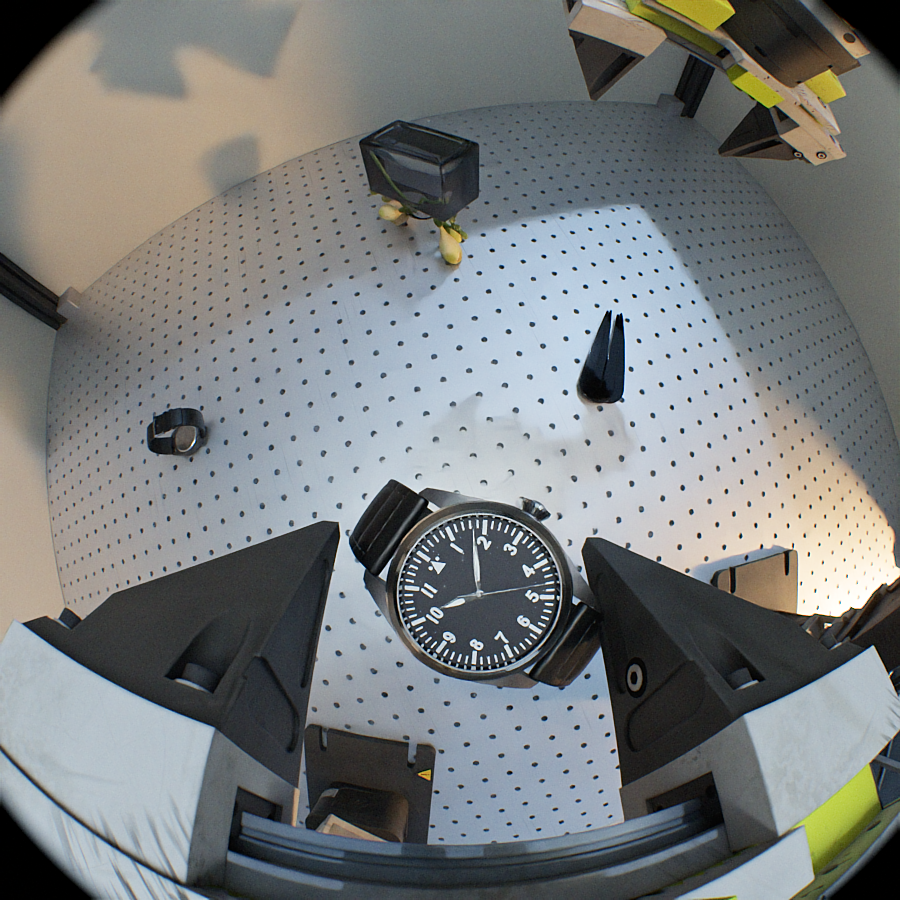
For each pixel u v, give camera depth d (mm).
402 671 316
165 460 358
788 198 398
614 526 338
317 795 274
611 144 445
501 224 406
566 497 345
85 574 329
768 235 415
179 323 392
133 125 235
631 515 340
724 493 341
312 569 70
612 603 78
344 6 221
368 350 375
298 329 383
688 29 74
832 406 358
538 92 448
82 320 409
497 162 433
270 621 50
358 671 315
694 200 423
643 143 450
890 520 322
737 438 352
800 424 354
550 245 399
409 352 374
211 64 224
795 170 346
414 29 289
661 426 356
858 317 367
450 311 382
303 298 391
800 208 385
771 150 137
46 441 368
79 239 330
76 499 349
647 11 72
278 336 382
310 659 67
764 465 346
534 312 381
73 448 364
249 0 156
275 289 395
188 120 287
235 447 359
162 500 349
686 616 59
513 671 73
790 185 376
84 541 338
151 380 378
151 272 416
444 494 84
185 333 389
